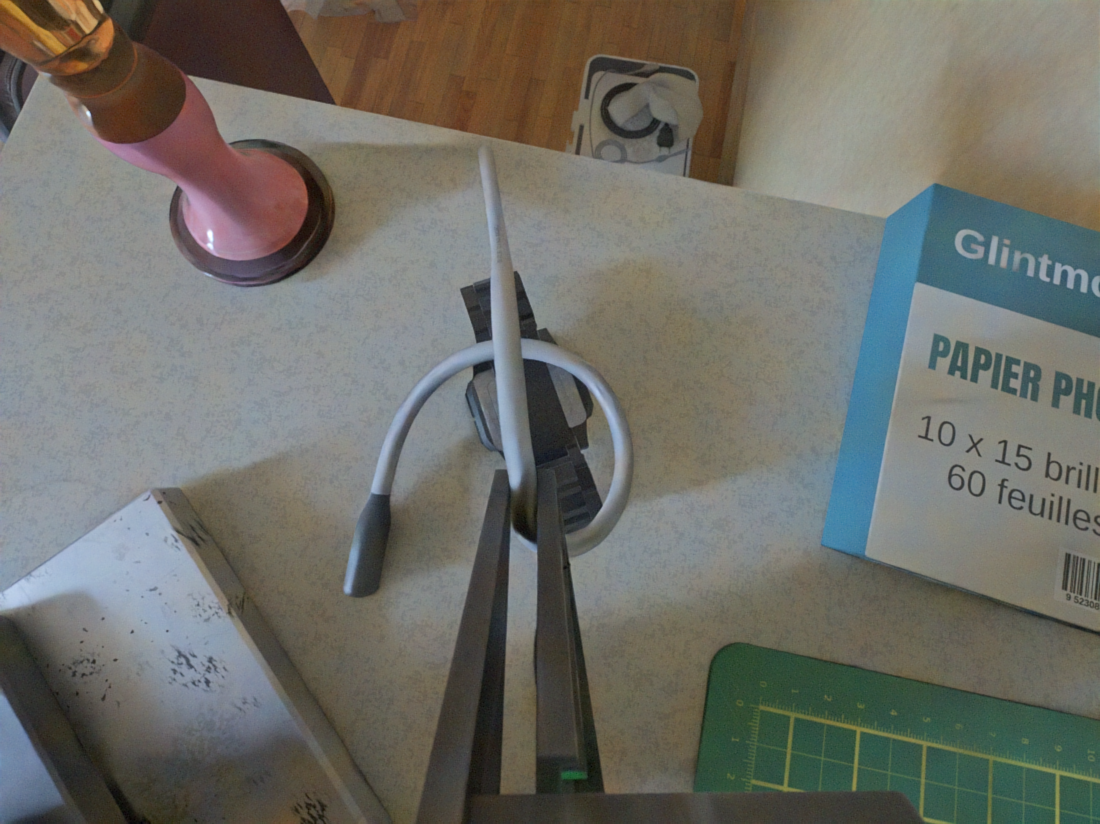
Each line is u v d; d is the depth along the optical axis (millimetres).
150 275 181
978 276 163
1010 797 153
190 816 137
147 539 150
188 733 140
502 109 1023
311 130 194
